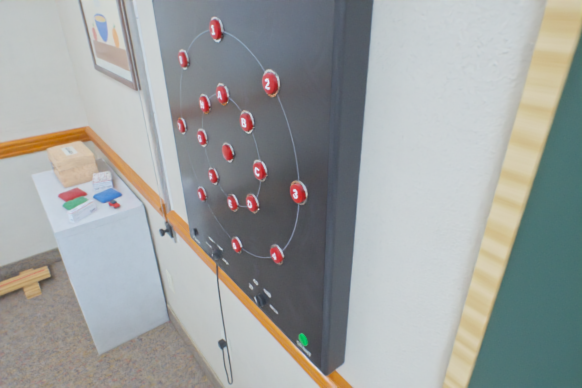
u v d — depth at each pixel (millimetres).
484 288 468
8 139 2287
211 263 1235
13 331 2160
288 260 762
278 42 582
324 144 567
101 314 1926
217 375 1756
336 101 521
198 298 1619
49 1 2169
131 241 1880
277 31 576
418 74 476
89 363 1963
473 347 509
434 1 432
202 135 901
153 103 1322
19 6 2097
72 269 1749
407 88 494
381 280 647
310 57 535
